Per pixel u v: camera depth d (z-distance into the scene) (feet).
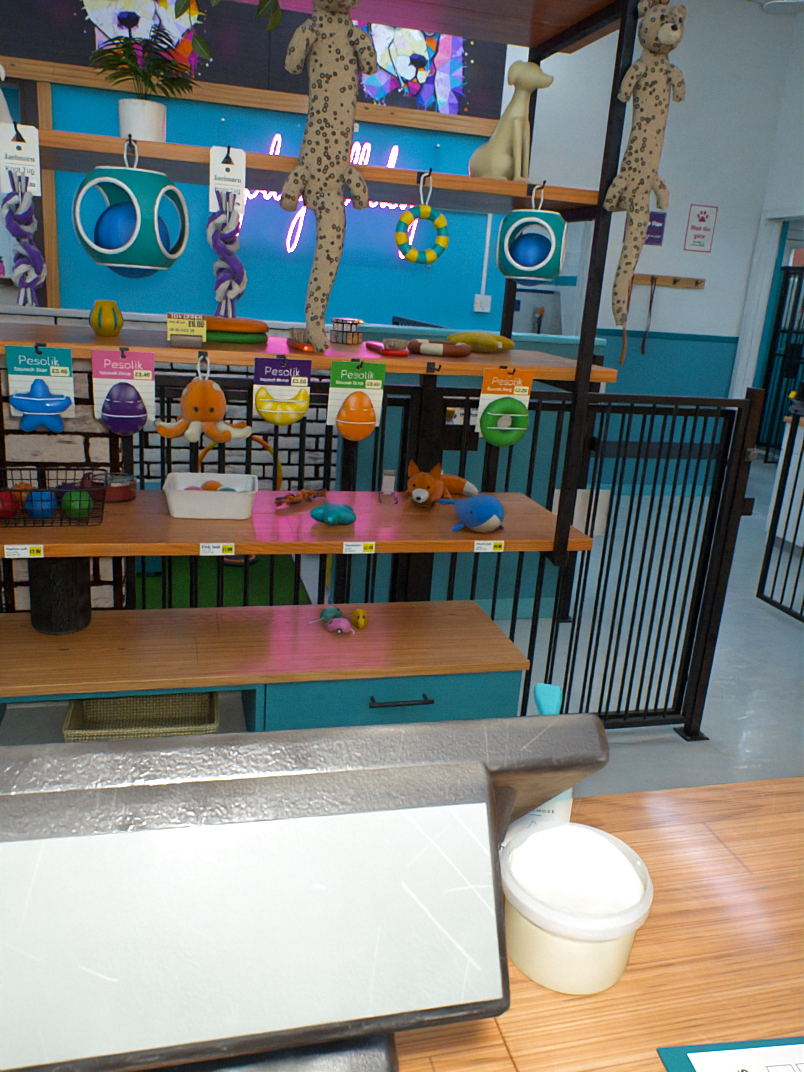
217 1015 0.989
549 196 5.649
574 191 5.682
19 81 12.224
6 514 5.795
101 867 0.999
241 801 1.059
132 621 6.999
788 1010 2.099
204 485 6.499
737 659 11.936
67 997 0.958
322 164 5.076
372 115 13.501
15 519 5.743
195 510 6.224
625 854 2.292
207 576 13.567
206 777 1.075
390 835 1.087
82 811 1.015
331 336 6.719
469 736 1.176
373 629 7.198
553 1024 2.008
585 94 18.193
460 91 13.795
